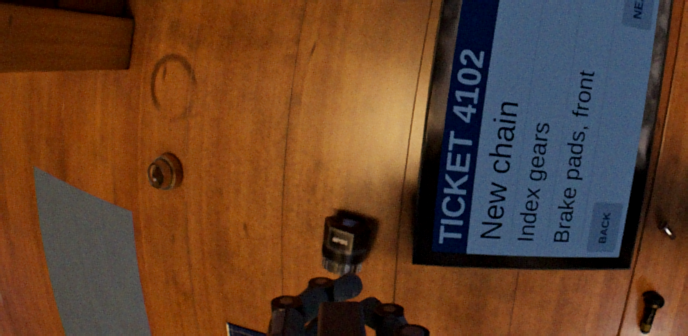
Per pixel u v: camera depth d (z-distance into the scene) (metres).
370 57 0.297
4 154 0.199
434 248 0.288
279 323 0.139
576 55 0.307
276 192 0.290
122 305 0.258
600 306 0.349
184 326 0.277
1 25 0.090
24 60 0.120
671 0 0.327
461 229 0.293
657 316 0.361
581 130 0.314
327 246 0.270
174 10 0.259
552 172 0.310
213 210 0.280
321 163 0.296
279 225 0.293
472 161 0.291
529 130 0.301
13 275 0.201
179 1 0.259
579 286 0.344
